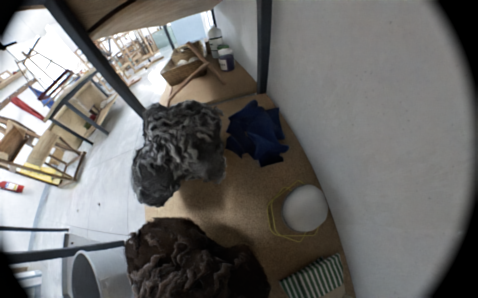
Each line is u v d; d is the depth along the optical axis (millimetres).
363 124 117
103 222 402
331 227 181
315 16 110
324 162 244
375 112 91
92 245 195
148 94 1068
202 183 296
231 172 302
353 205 150
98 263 113
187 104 254
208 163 188
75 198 503
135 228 394
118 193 504
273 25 228
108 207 456
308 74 210
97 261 116
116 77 222
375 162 103
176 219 178
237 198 266
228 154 330
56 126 568
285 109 382
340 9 66
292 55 229
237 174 297
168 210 265
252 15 286
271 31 252
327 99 184
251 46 429
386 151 83
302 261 158
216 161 201
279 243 194
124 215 431
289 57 244
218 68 637
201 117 248
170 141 188
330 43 118
